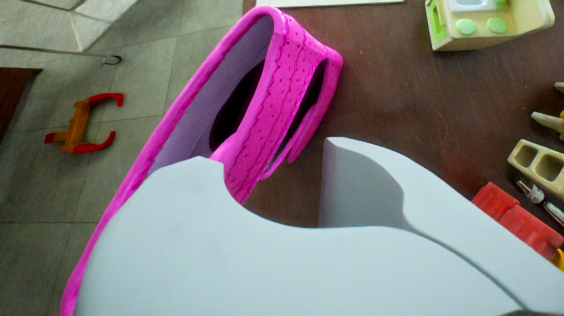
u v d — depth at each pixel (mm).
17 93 1627
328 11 354
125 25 1735
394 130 271
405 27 314
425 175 65
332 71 260
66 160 1409
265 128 122
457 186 238
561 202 214
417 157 256
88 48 1393
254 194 284
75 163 1385
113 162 1321
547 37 267
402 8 326
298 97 159
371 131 277
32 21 2072
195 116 126
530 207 218
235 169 108
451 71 279
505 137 243
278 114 134
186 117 118
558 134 233
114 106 1472
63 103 1595
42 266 1197
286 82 131
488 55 276
